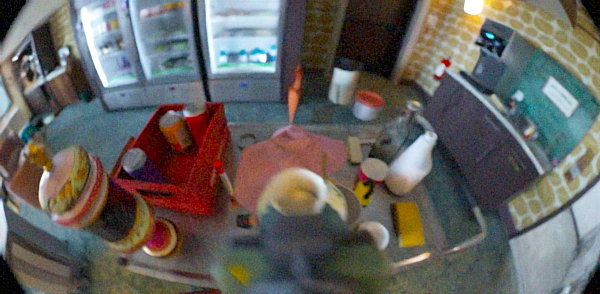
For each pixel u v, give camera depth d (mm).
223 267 84
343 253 99
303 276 69
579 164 451
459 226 1304
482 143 1289
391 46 2775
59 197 87
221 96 2115
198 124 417
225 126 496
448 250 338
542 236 1056
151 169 316
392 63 2899
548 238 999
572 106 499
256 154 493
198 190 328
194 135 446
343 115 2202
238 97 2079
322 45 2466
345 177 510
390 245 382
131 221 197
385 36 2622
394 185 461
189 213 389
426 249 372
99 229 141
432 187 1597
